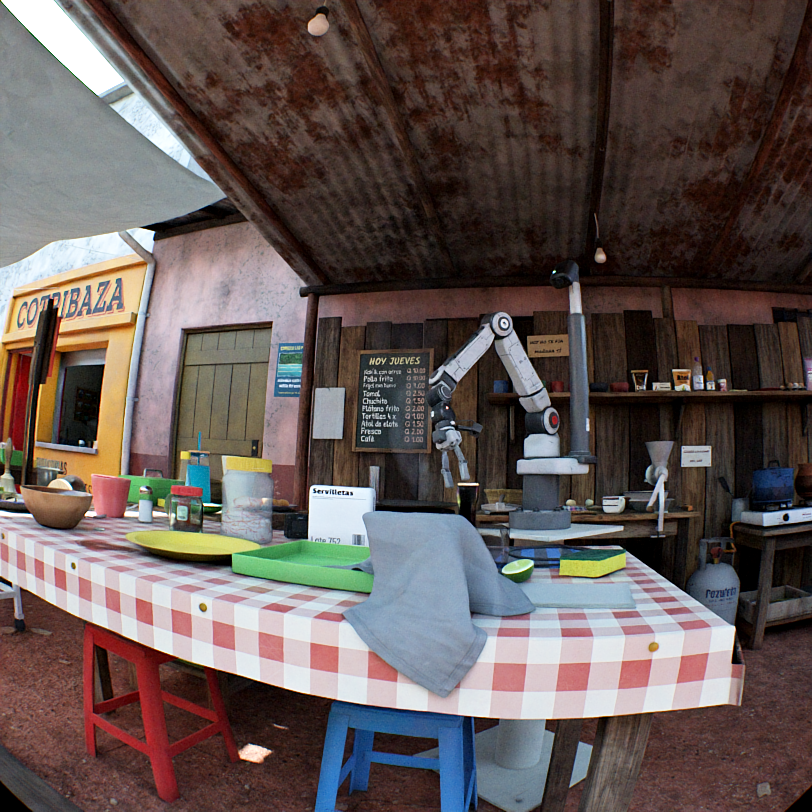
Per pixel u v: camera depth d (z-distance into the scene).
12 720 0.868
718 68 1.333
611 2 1.145
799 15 0.905
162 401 3.835
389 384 3.114
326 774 0.774
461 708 0.410
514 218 2.604
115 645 0.957
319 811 0.746
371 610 0.483
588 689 0.386
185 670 1.443
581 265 3.031
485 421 2.952
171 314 3.966
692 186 2.092
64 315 4.352
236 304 3.812
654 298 3.070
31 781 0.318
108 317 4.043
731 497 2.511
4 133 1.438
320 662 0.448
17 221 2.275
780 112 1.362
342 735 0.797
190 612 0.493
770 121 1.458
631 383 2.786
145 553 0.680
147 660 0.925
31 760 0.724
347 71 1.670
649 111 1.688
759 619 1.796
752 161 1.794
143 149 1.919
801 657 1.487
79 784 0.725
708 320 2.953
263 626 0.470
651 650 0.378
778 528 1.867
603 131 1.770
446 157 2.183
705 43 1.235
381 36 1.486
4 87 1.199
